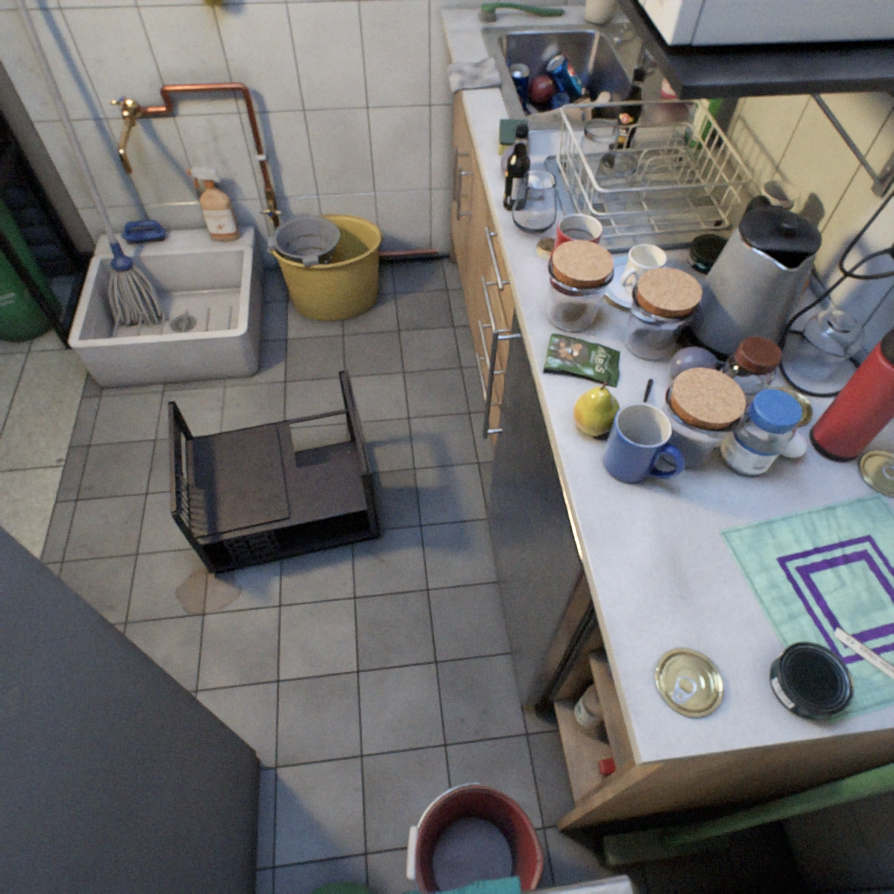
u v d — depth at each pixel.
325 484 1.768
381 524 1.909
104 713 0.791
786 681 0.774
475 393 2.202
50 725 0.672
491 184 1.384
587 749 1.417
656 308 1.006
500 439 1.526
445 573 1.826
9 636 0.617
